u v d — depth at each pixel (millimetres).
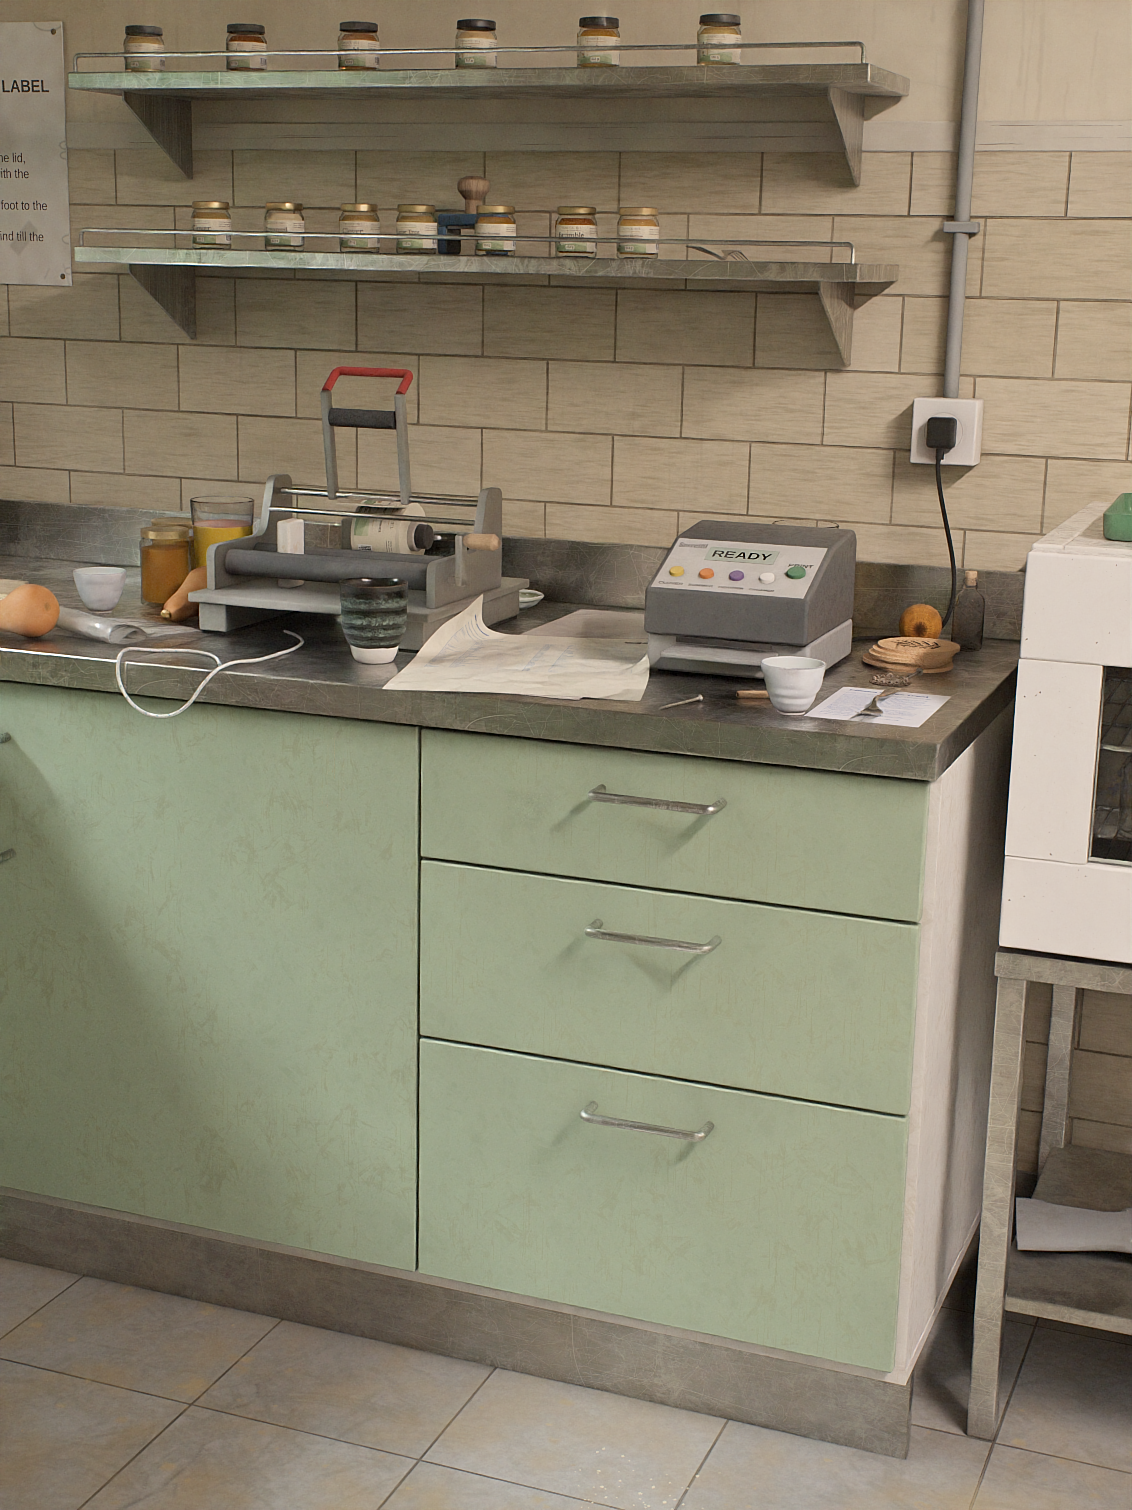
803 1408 2461
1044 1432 2491
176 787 2542
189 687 2488
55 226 3191
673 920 2337
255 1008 2567
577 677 2461
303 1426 2468
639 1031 2381
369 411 2748
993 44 2652
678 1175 2401
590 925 2346
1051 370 2703
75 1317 2708
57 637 2653
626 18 2815
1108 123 2614
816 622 2449
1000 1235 2410
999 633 2781
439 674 2461
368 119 2980
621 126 2840
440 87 2704
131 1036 2644
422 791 2419
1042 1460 2433
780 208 2787
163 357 3175
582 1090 2424
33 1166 2746
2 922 2681
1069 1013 2806
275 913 2527
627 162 2850
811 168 2762
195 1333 2674
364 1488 2348
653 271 2639
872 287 2765
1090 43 2610
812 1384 2450
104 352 3211
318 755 2460
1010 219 2683
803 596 2414
